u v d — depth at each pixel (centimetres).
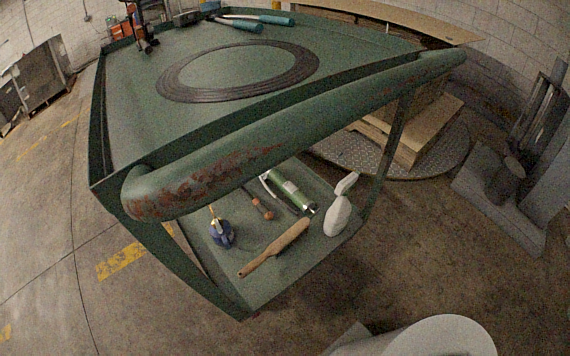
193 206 10.7
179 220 91.9
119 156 23.0
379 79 16.7
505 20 113.9
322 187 103.7
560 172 65.5
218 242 81.7
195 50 49.0
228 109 28.5
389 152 65.0
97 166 19.7
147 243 23.1
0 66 210.1
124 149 23.9
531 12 87.1
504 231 96.5
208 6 400.8
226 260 80.5
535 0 76.5
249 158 11.5
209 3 395.4
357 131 144.6
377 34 48.7
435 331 24.4
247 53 44.0
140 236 21.9
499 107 162.3
